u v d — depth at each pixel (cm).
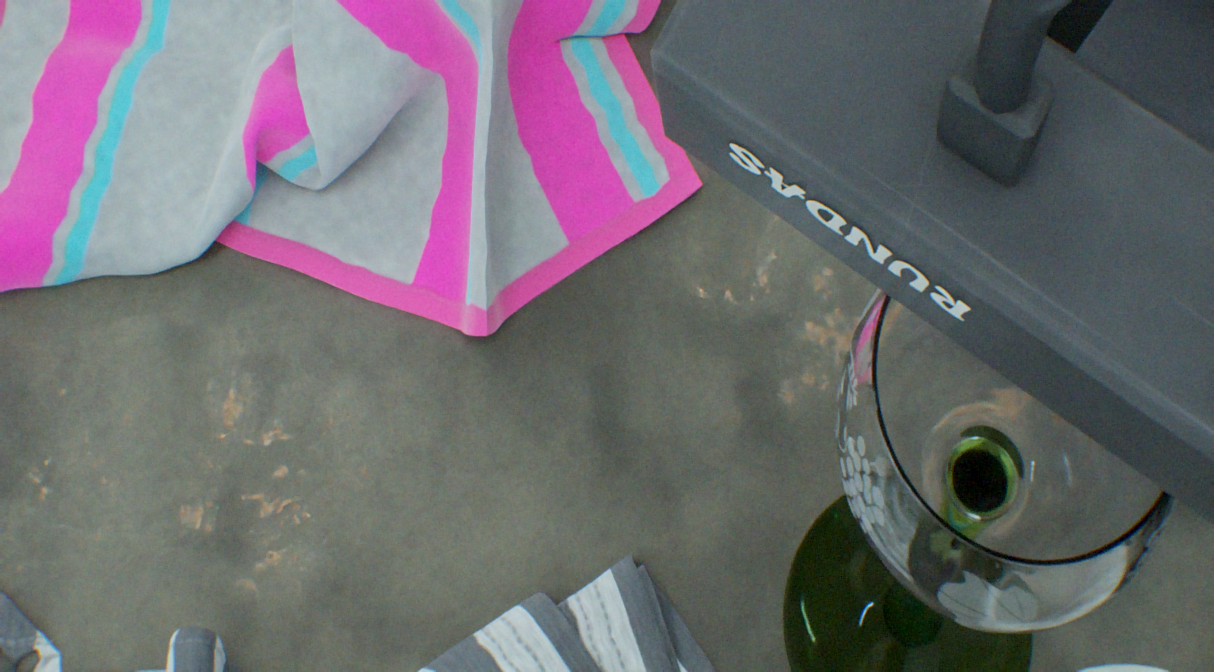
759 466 52.7
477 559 52.0
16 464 53.1
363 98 53.0
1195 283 22.4
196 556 52.1
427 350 54.0
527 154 55.7
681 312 54.2
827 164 23.2
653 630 50.4
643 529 52.1
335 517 52.4
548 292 54.5
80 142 54.7
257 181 55.6
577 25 56.2
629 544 52.0
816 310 54.1
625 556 51.9
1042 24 19.0
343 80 52.9
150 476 52.9
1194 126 23.4
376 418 53.3
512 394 53.5
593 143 55.8
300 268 54.4
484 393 53.5
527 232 54.8
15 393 53.8
